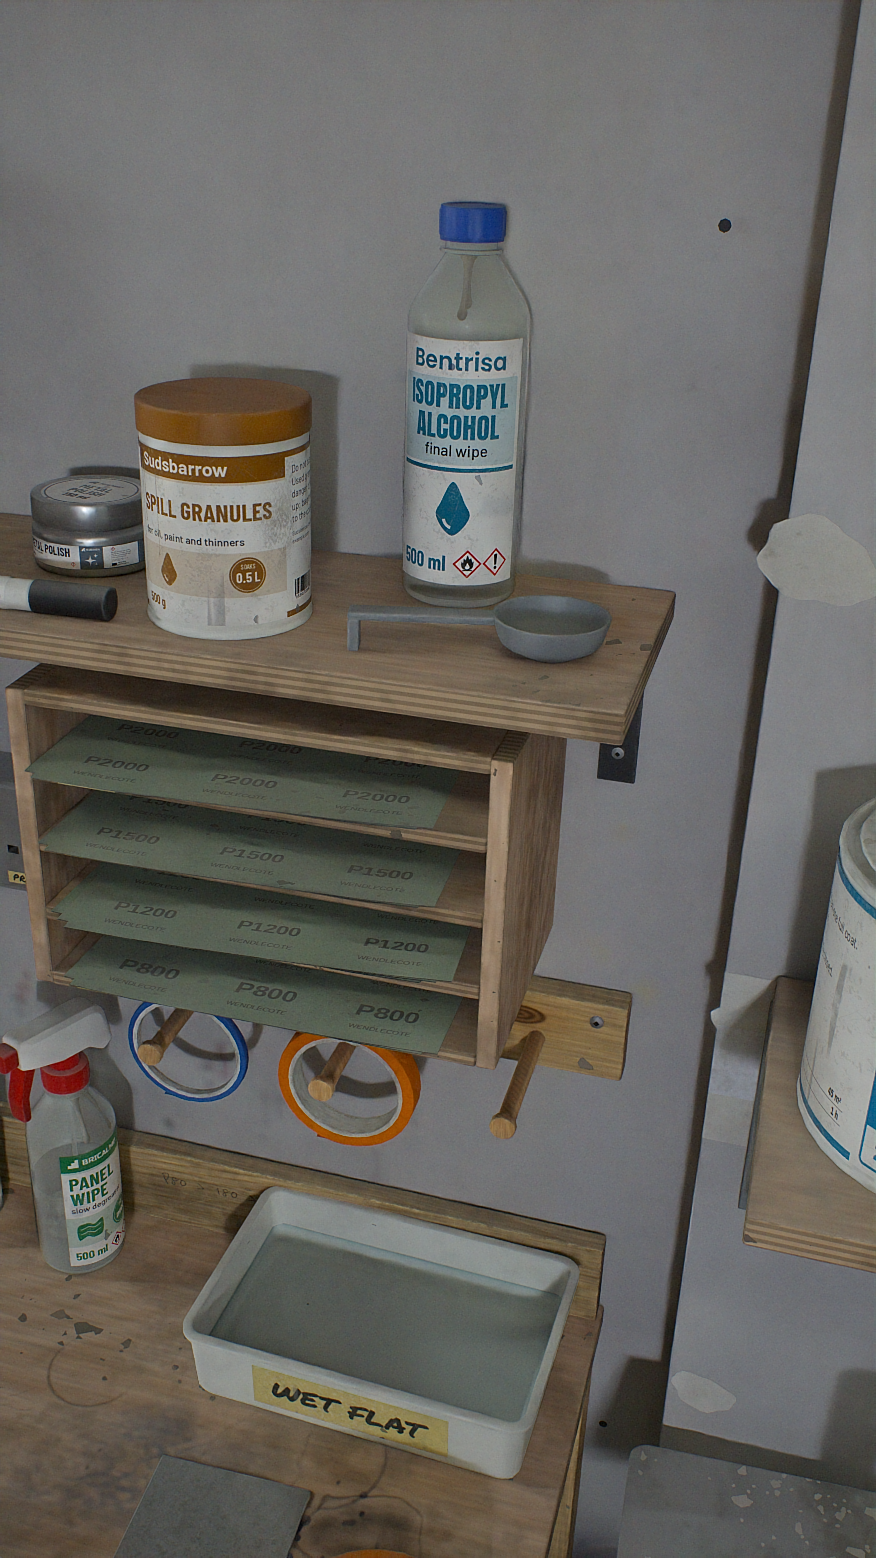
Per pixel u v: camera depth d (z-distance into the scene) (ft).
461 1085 3.469
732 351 2.599
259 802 2.611
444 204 2.443
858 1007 2.205
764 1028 2.865
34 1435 3.241
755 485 2.687
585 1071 3.263
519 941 2.793
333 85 2.595
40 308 2.928
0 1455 3.192
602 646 2.530
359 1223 3.632
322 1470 3.183
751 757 2.915
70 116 2.748
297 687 2.414
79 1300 3.593
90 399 2.982
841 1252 2.190
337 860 2.744
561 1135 3.450
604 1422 3.809
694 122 2.461
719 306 2.573
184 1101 3.740
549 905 3.107
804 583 2.474
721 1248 3.129
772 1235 2.212
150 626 2.551
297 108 2.628
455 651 2.487
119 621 2.569
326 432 2.872
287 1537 3.031
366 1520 3.077
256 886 2.712
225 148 2.693
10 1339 3.479
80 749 2.776
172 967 2.951
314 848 2.783
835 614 2.483
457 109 2.555
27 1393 3.341
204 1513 3.075
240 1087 3.666
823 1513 3.162
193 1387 3.370
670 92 2.451
